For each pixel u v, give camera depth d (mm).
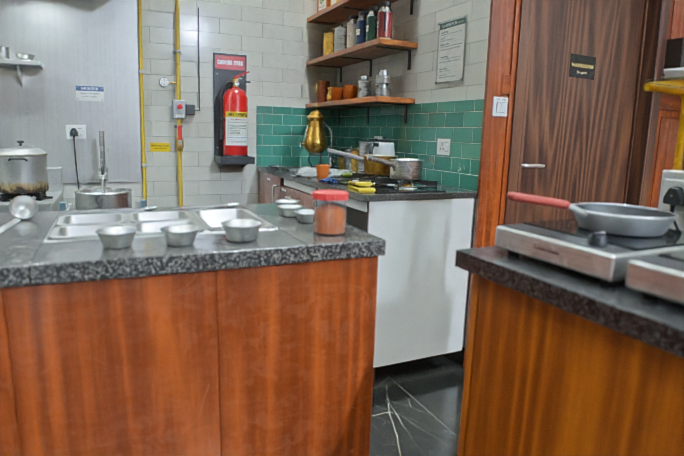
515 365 1012
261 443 1172
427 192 2243
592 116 2704
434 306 2354
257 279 1096
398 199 2155
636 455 771
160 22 3154
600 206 1146
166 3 3149
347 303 1206
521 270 960
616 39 2685
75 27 2948
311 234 1242
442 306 2375
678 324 690
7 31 2802
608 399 816
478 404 1124
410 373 2429
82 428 990
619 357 795
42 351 934
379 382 2331
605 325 781
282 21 3487
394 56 2974
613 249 875
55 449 973
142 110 3164
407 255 2236
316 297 1167
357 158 2557
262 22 3429
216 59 3327
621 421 795
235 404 1126
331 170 3087
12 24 2806
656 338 704
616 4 2641
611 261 839
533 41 2436
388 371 2444
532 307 964
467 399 1157
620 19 2673
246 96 3306
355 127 3471
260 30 3433
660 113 2836
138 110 3183
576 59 2580
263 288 1106
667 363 722
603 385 824
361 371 1259
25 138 2938
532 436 976
